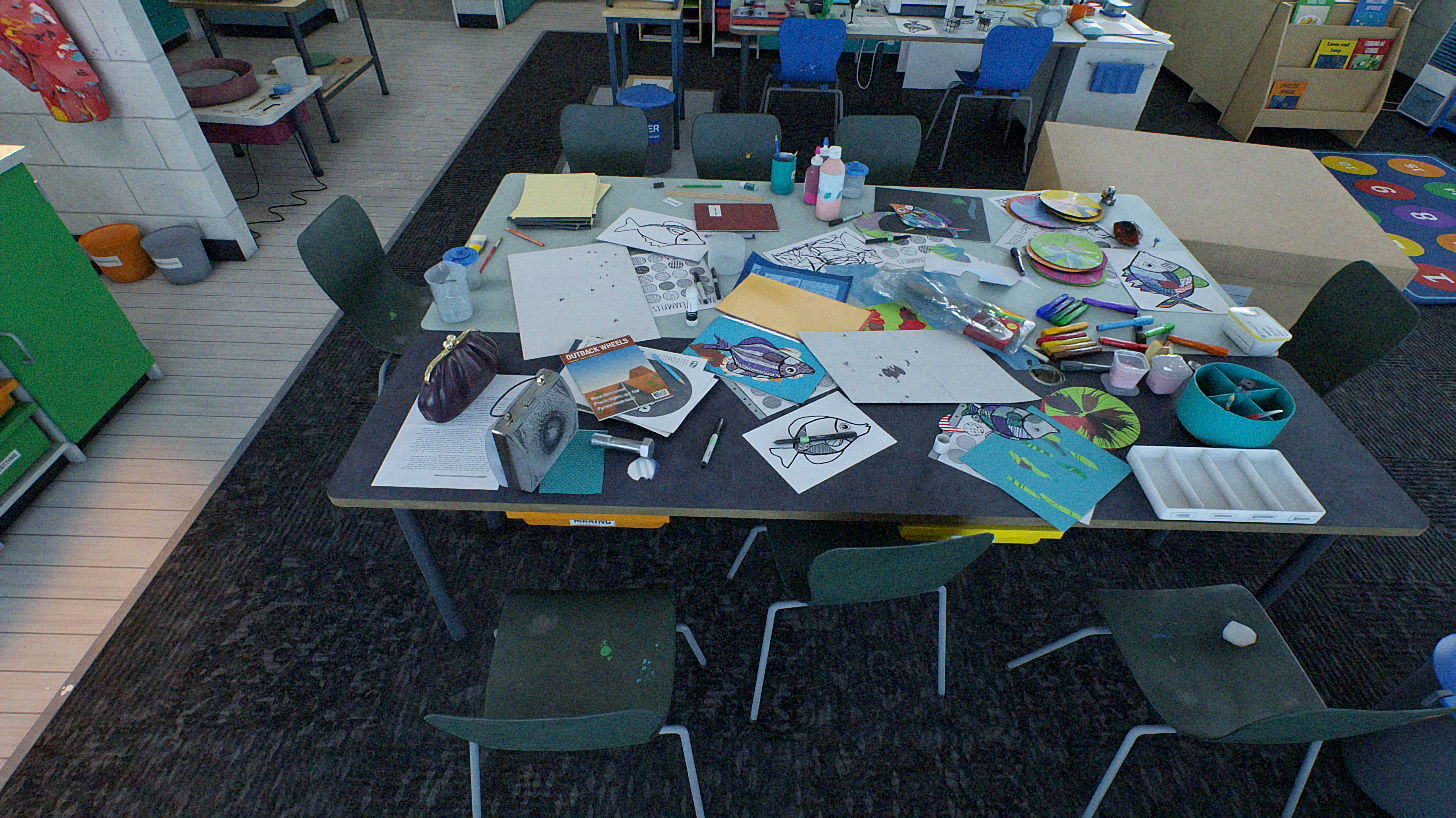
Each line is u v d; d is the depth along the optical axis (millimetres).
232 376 2513
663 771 1588
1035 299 1879
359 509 2099
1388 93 5231
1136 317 1808
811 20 3419
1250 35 4372
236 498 2114
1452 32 4512
